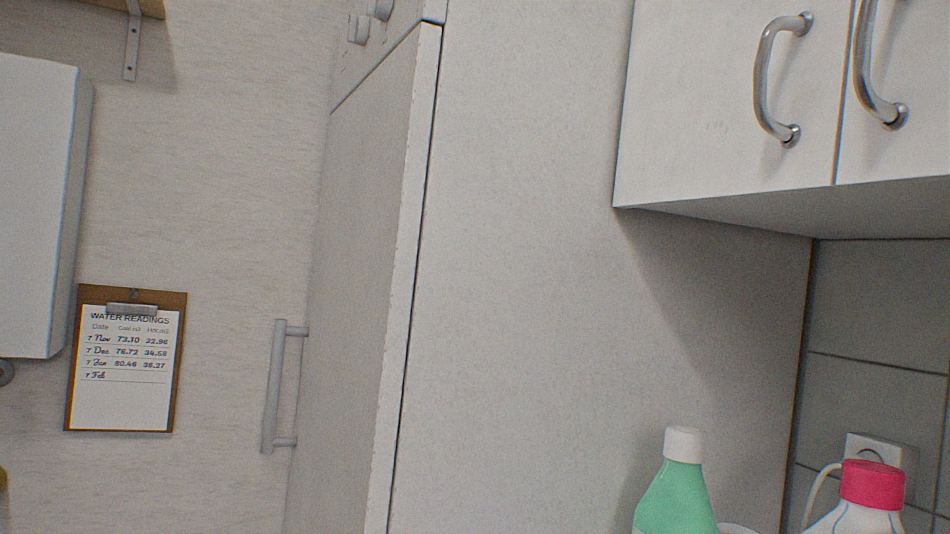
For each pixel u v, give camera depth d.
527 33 0.778
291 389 1.288
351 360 0.878
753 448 0.930
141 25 1.167
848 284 0.905
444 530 0.768
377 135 0.872
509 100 0.774
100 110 1.150
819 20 0.561
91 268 1.156
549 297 0.804
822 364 0.929
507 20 0.769
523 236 0.788
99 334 1.151
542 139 0.791
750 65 0.630
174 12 1.185
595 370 0.832
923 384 0.798
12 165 0.978
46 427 1.142
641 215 0.846
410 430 0.748
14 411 1.124
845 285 0.909
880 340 0.854
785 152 0.581
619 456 0.850
